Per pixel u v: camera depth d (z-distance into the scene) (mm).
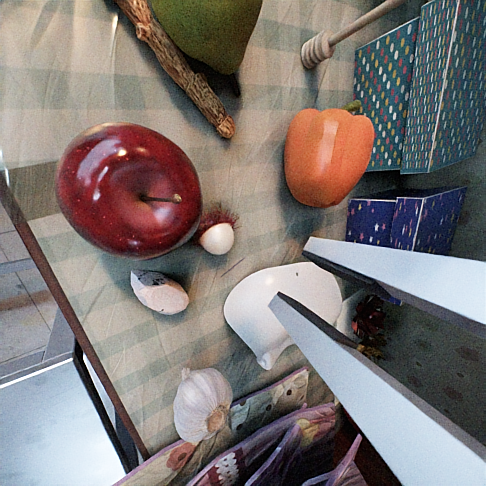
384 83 239
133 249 114
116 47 143
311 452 337
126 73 150
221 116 177
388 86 237
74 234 158
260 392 317
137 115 159
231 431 298
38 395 241
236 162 211
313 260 90
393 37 221
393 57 226
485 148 295
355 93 265
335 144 185
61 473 279
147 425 237
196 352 246
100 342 188
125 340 199
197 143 187
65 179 99
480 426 405
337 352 65
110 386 203
